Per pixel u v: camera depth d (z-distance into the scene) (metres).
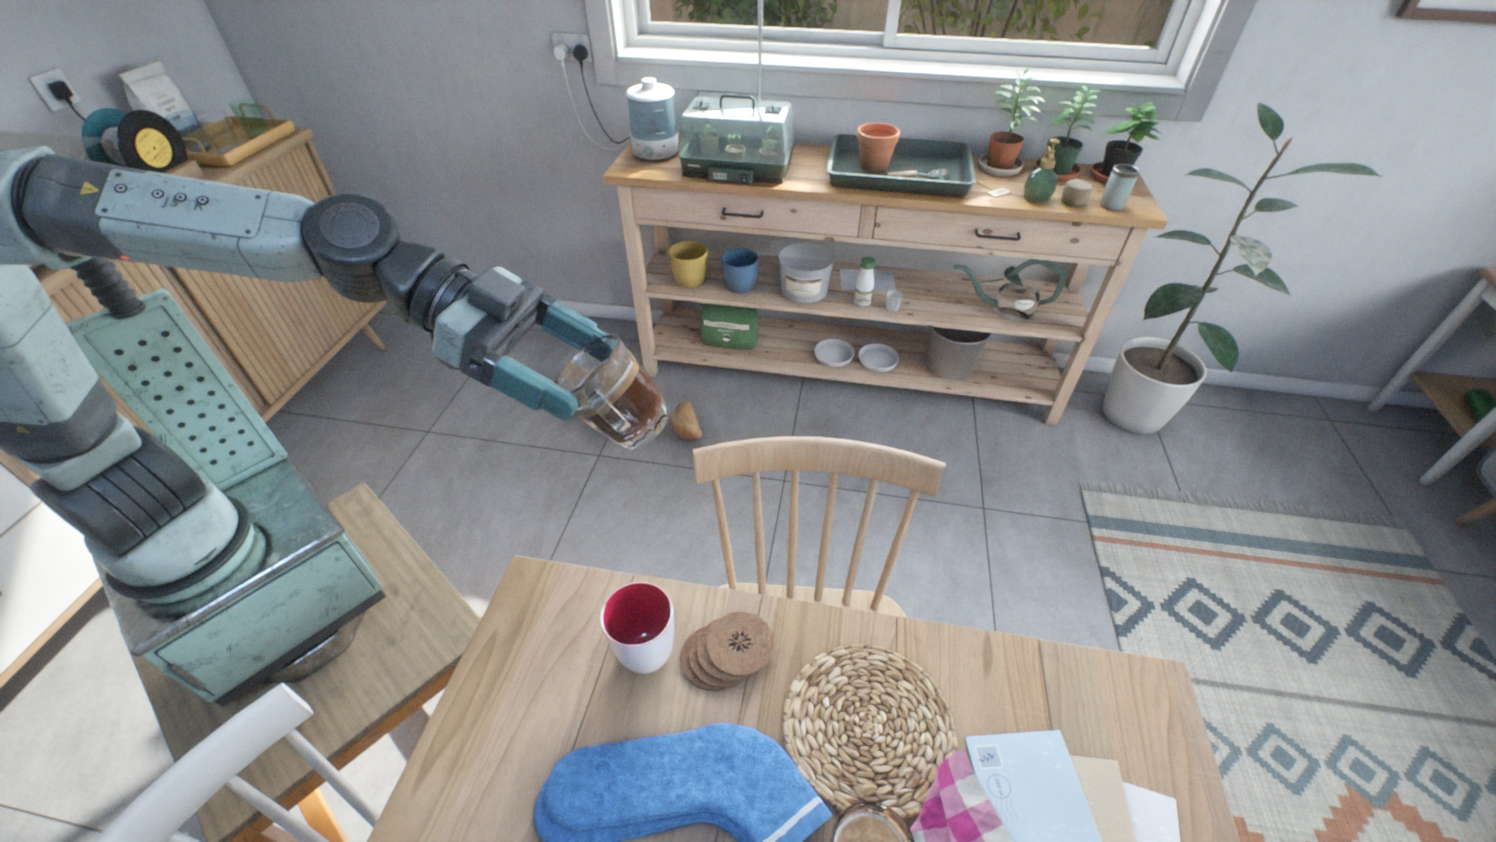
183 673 0.828
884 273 2.178
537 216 2.353
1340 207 1.849
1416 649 1.596
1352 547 1.813
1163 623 1.650
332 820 1.220
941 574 1.760
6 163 0.474
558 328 0.618
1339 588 1.720
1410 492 1.962
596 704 0.769
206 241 0.508
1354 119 1.695
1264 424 2.174
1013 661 0.806
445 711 0.763
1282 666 1.567
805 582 1.743
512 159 2.213
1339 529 1.858
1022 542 1.835
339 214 0.534
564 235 2.389
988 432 2.148
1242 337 2.185
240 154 1.767
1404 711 1.488
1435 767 1.401
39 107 1.649
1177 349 2.106
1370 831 1.315
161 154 1.618
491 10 1.893
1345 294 2.020
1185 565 1.773
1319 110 1.696
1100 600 1.703
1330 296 2.033
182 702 0.964
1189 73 1.693
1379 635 1.623
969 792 0.698
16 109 1.604
